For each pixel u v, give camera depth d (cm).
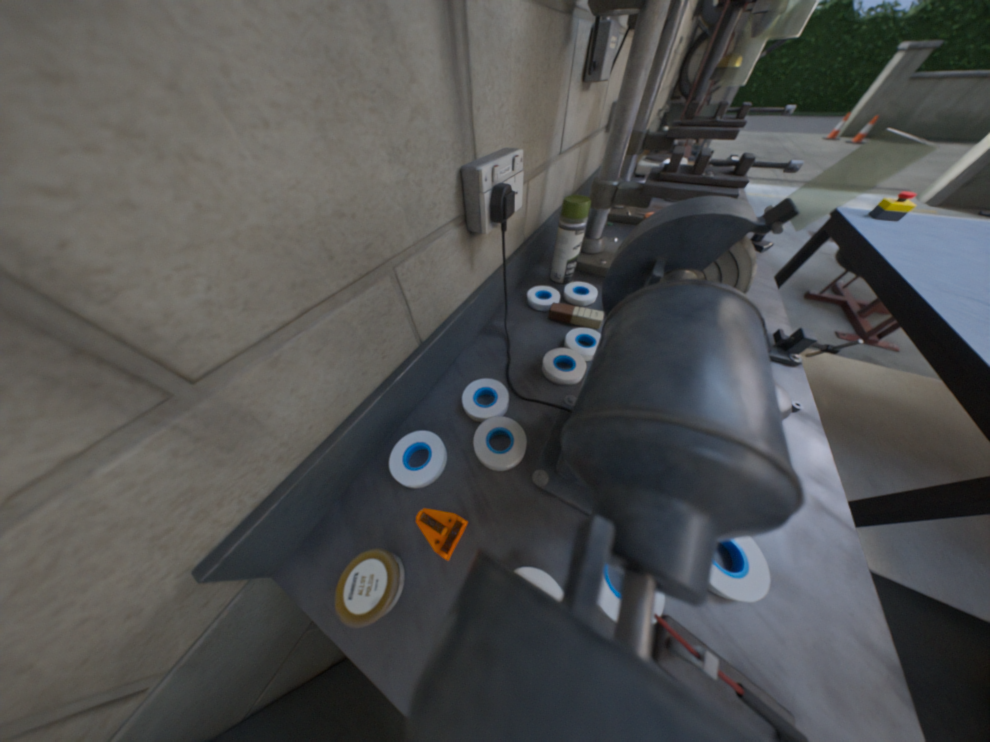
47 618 16.5
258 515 25.7
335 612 27.3
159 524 19.9
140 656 22.0
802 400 42.6
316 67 18.7
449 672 9.2
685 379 15.2
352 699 49.8
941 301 61.8
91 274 13.7
